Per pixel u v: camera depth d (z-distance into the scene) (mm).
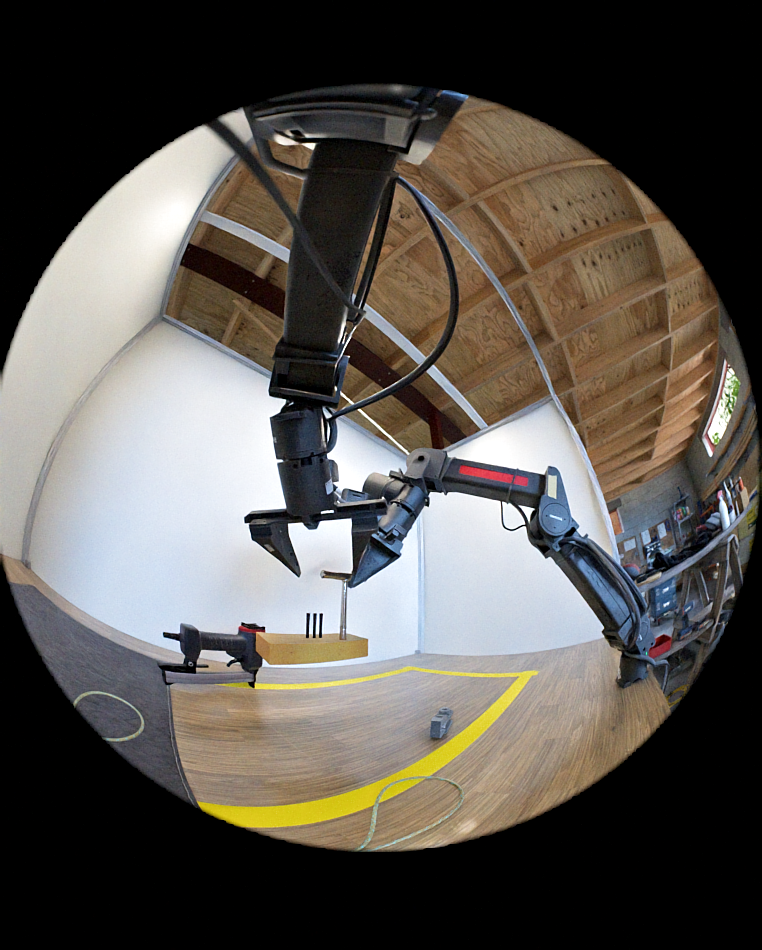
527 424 939
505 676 390
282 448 228
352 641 283
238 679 286
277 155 396
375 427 2642
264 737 143
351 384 2148
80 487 271
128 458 412
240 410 735
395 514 389
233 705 204
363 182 69
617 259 608
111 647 141
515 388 2026
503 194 612
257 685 323
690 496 1663
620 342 1247
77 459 274
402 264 1212
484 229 894
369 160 53
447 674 501
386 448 1243
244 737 127
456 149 372
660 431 1982
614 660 200
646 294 600
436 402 2156
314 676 469
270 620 547
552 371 1774
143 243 181
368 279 181
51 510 168
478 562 878
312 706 283
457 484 407
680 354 825
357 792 64
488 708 244
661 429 1961
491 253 1037
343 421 1083
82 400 288
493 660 566
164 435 514
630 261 531
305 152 423
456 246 1048
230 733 124
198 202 220
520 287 1202
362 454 1098
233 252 1014
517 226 799
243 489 655
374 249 152
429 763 116
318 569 728
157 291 417
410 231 997
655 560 711
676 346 829
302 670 505
